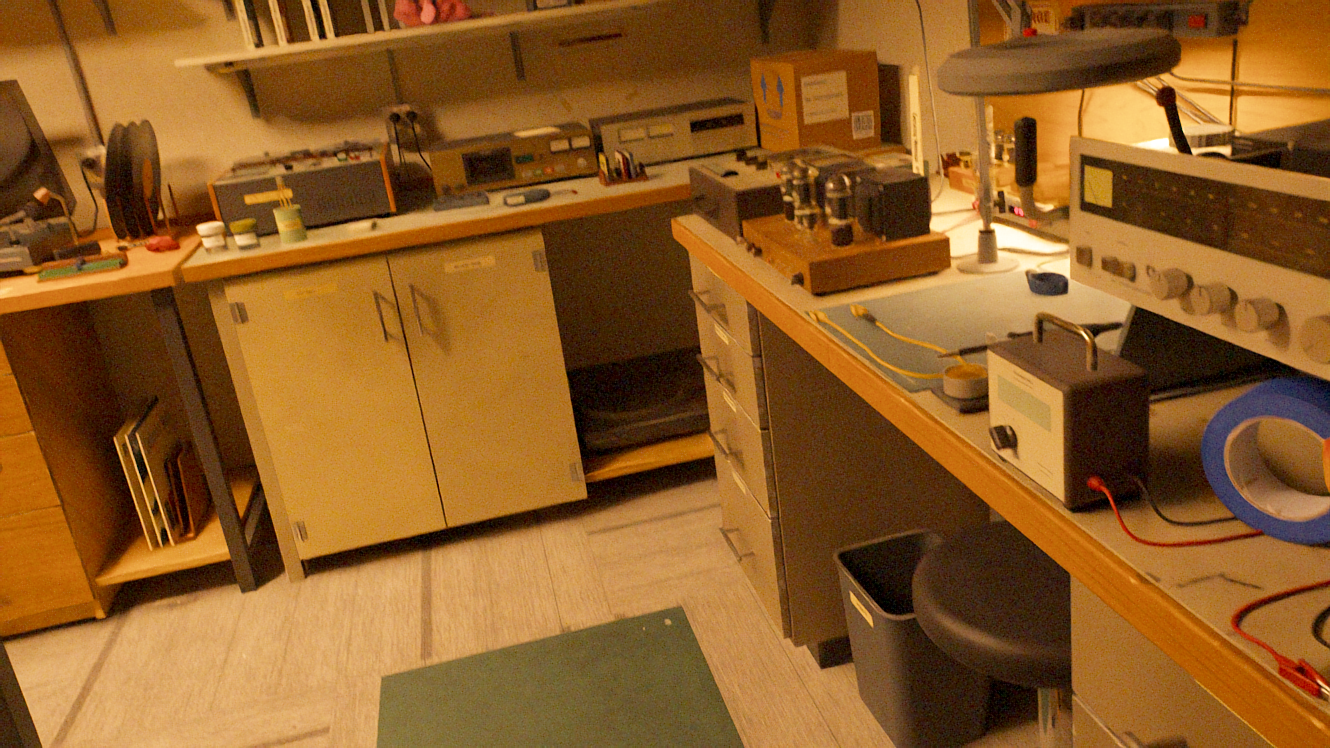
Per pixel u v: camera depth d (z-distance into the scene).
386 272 2.533
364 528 2.715
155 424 2.769
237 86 2.947
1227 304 0.762
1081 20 1.807
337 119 3.027
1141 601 0.777
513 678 2.217
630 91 3.176
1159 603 0.756
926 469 2.019
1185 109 1.639
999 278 1.516
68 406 2.688
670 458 2.873
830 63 2.622
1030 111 2.086
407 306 2.568
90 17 2.824
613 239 3.302
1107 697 0.902
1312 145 0.899
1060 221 1.639
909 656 1.769
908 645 1.760
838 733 1.937
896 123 2.772
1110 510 0.879
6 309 2.362
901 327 1.371
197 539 2.775
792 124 2.683
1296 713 0.643
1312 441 0.948
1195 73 1.621
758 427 1.942
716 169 2.084
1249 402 0.795
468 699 2.170
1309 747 0.639
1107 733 0.914
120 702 2.335
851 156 1.998
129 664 2.475
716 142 2.937
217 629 2.570
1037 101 2.055
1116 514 0.843
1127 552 0.817
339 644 2.435
